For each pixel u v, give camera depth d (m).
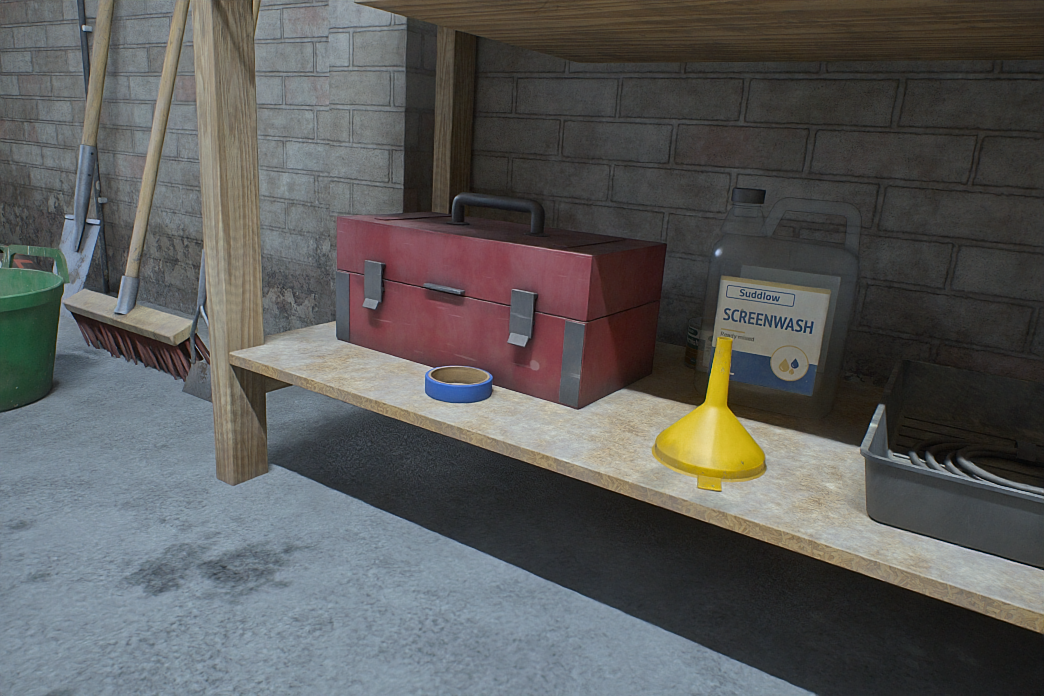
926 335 1.098
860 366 1.158
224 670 0.752
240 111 1.021
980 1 0.630
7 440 1.249
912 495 0.658
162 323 1.564
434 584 0.920
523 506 1.134
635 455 0.807
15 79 2.468
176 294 2.180
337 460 1.253
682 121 1.240
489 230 1.077
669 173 1.270
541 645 0.820
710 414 0.785
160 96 1.614
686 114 1.234
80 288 2.034
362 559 0.965
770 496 0.729
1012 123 0.992
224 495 1.110
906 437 0.903
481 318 1.002
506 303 0.972
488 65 1.431
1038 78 0.967
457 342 1.036
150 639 0.790
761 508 0.702
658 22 0.827
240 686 0.732
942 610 0.934
